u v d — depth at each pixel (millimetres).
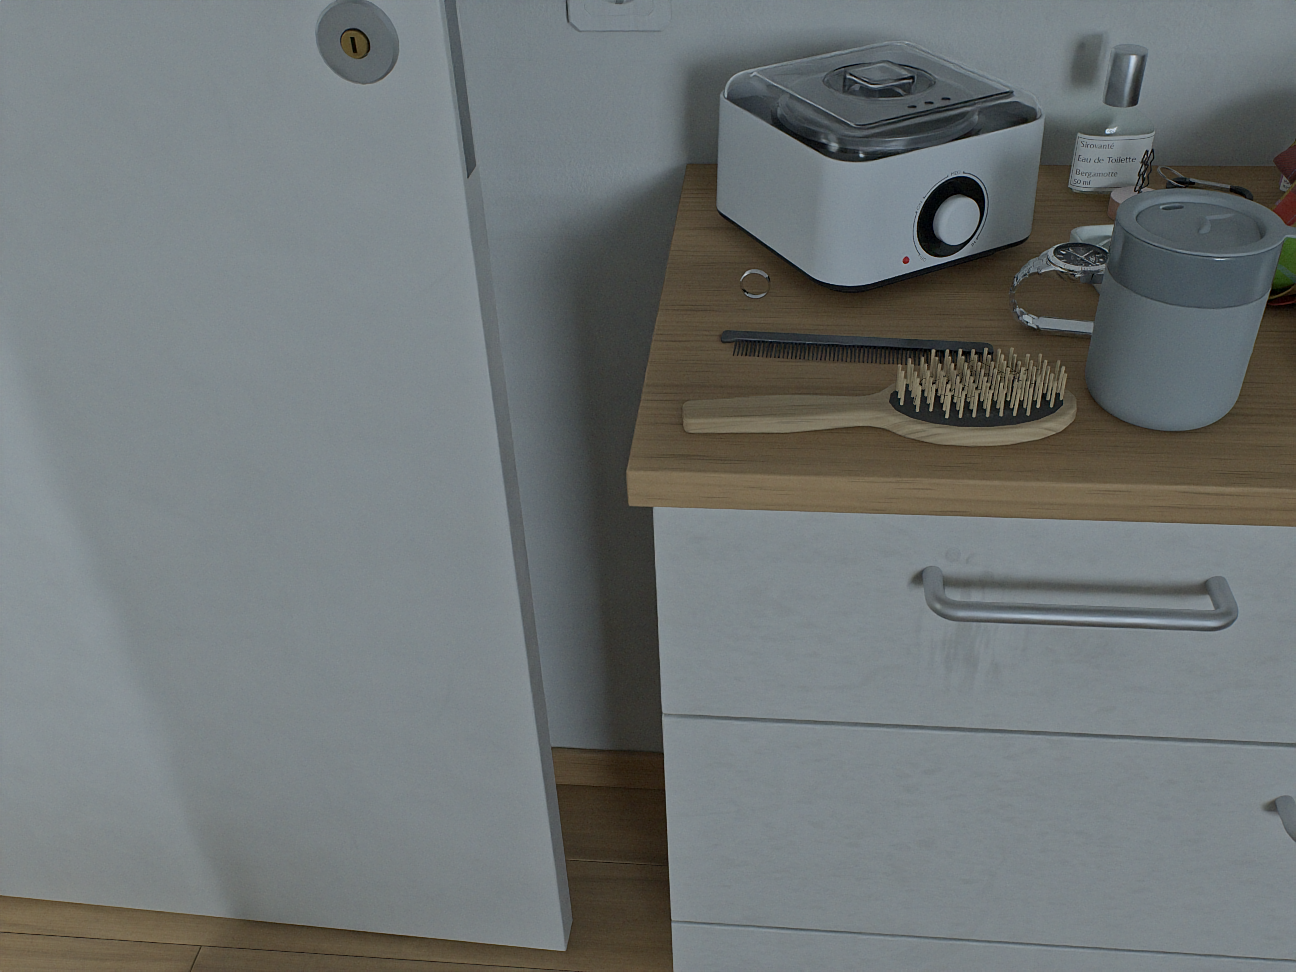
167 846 1295
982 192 808
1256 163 987
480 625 1039
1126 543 687
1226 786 795
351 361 896
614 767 1481
